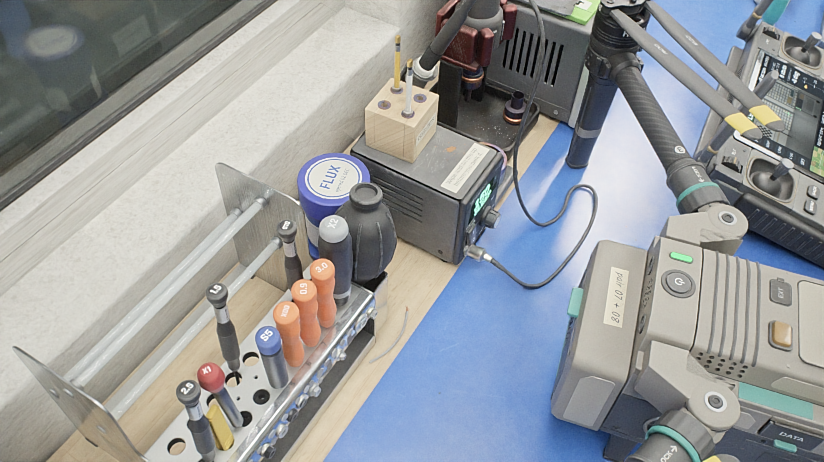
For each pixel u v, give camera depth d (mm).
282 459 565
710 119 782
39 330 544
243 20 703
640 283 526
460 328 660
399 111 629
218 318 479
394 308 674
